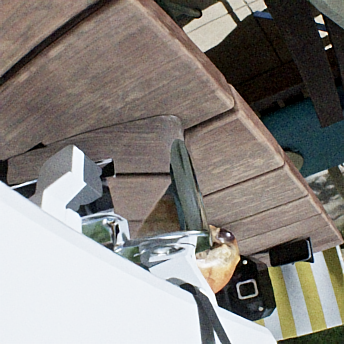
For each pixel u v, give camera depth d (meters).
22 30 0.081
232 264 0.263
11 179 0.133
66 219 0.084
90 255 0.071
